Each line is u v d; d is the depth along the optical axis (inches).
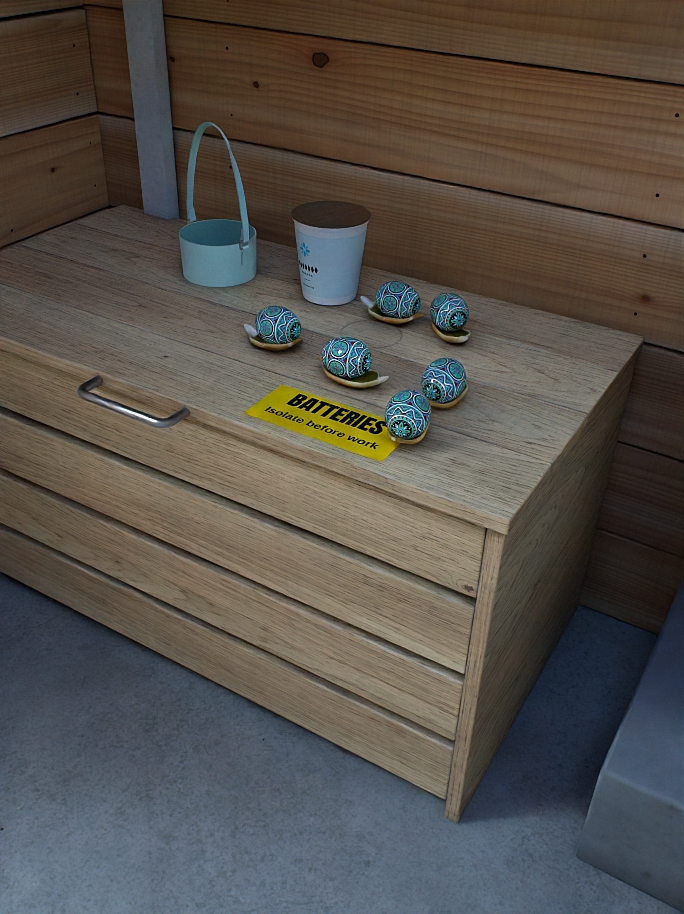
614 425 44.00
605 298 43.25
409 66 42.80
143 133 51.45
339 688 41.22
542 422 35.63
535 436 34.75
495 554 32.00
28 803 41.27
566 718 46.21
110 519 44.39
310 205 43.67
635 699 39.25
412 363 39.42
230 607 42.06
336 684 41.41
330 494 34.91
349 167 47.09
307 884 38.42
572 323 43.25
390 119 44.62
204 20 47.93
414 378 38.31
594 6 37.41
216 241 48.11
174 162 52.49
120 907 37.37
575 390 37.84
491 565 32.35
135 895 37.81
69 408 41.11
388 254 48.40
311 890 38.21
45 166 51.96
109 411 39.66
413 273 48.16
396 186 46.19
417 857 39.60
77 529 45.77
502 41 40.00
